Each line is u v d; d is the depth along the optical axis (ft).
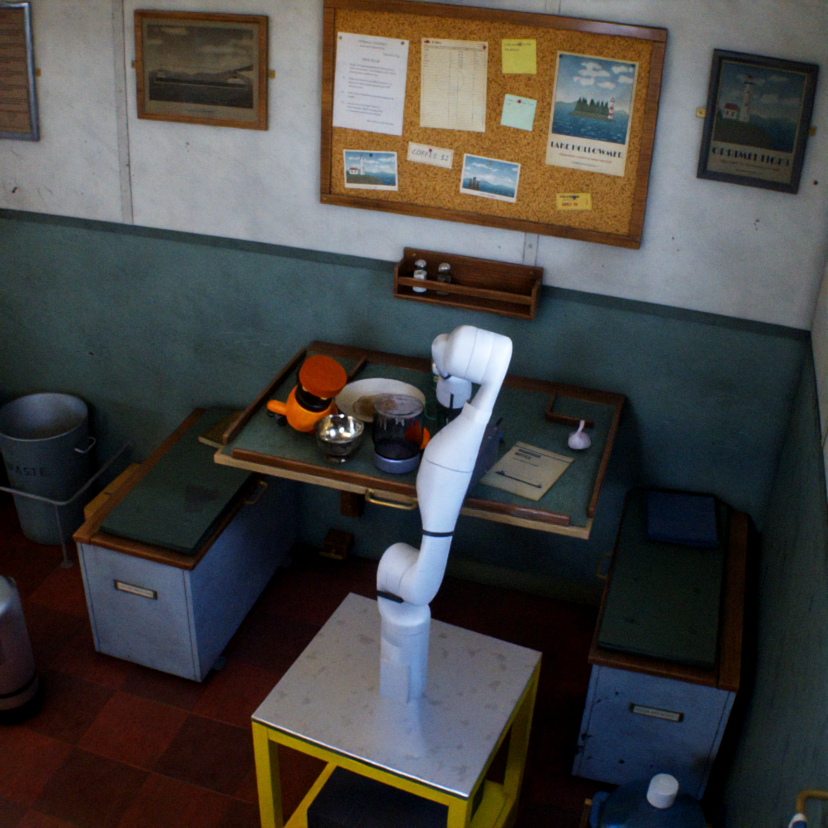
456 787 5.928
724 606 8.225
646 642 7.686
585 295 8.910
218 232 9.605
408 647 6.316
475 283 9.104
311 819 7.017
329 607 10.173
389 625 6.272
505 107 8.310
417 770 6.029
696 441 9.269
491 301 9.027
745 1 7.445
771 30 7.491
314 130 8.887
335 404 8.672
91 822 7.621
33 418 10.844
